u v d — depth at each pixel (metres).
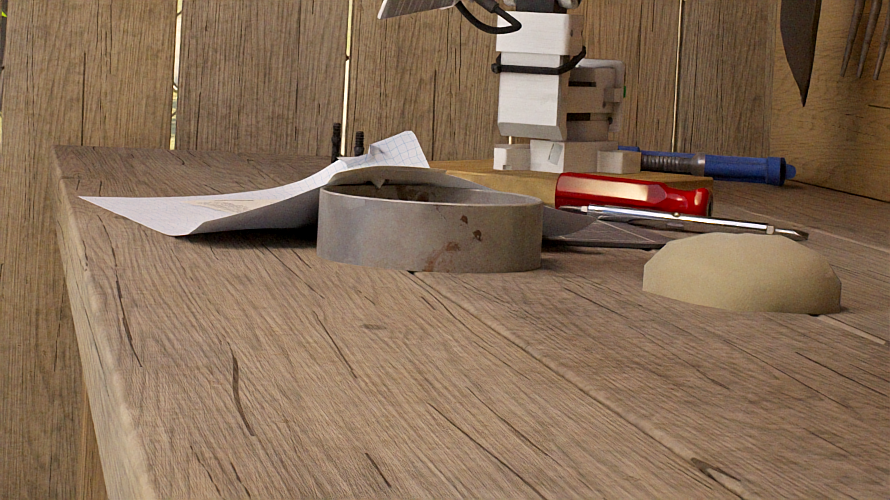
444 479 0.577
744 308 0.967
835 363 0.823
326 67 1.939
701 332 0.890
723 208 1.544
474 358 0.789
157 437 0.613
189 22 1.920
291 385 0.711
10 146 1.898
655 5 1.984
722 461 0.621
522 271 1.078
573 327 0.885
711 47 1.992
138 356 0.754
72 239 1.172
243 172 1.650
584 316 0.921
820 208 1.591
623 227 1.317
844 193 1.765
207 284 0.963
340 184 1.142
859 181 1.750
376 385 0.720
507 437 0.641
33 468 1.906
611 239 1.237
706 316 0.942
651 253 1.200
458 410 0.681
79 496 1.780
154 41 1.916
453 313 0.909
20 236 1.901
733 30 1.995
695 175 1.783
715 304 0.975
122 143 1.913
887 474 0.615
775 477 0.602
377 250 1.062
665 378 0.766
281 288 0.962
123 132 1.913
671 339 0.865
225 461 0.585
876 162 1.718
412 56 1.951
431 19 1.953
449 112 1.957
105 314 0.852
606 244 1.219
